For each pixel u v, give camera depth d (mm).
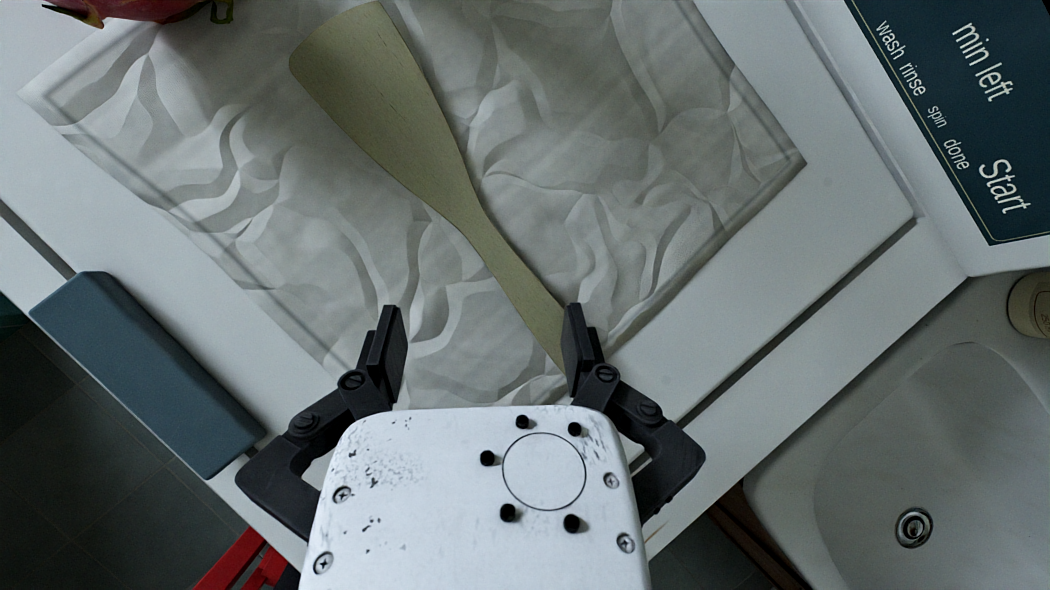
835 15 293
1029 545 622
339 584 103
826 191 310
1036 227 290
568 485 124
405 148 260
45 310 233
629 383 301
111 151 244
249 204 257
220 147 252
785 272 311
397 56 252
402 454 130
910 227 331
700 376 308
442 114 262
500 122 274
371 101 253
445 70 266
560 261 286
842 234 315
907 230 331
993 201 297
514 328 285
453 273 277
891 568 618
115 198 247
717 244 301
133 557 1130
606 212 288
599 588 105
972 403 536
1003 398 497
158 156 248
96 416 1090
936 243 333
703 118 292
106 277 245
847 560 602
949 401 560
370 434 136
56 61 237
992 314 442
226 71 249
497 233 268
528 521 115
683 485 151
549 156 280
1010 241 305
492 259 268
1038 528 593
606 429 143
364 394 157
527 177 279
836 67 310
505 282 268
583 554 110
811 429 426
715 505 829
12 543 1087
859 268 331
